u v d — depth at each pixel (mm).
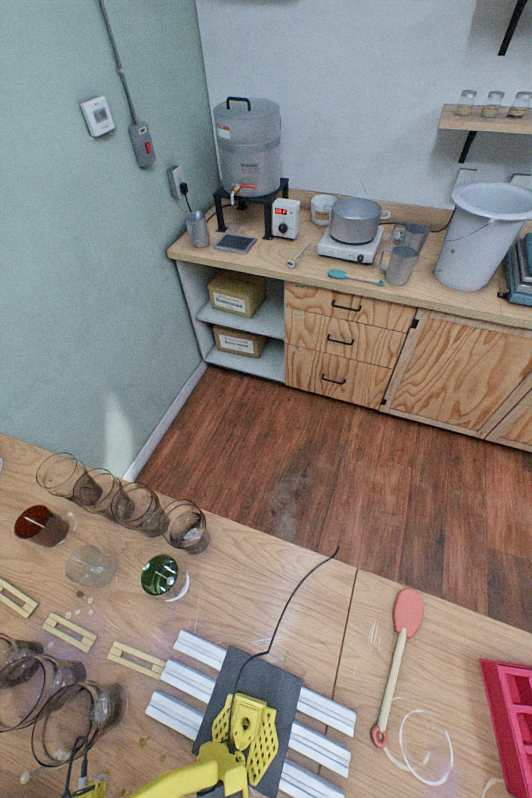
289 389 2192
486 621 676
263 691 588
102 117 1075
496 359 1430
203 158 1665
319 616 684
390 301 1394
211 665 615
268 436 1980
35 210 976
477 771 555
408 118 1399
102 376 1406
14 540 782
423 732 582
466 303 1291
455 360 1506
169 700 587
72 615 690
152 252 1496
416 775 552
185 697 612
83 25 976
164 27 1244
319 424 2026
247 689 589
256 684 593
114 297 1353
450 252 1279
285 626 674
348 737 578
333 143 1553
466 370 1527
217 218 1618
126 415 1627
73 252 1126
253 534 784
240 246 1548
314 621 679
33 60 881
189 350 2044
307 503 1734
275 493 1769
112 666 640
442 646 652
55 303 1112
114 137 1160
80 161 1066
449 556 1570
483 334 1362
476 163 1435
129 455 1736
